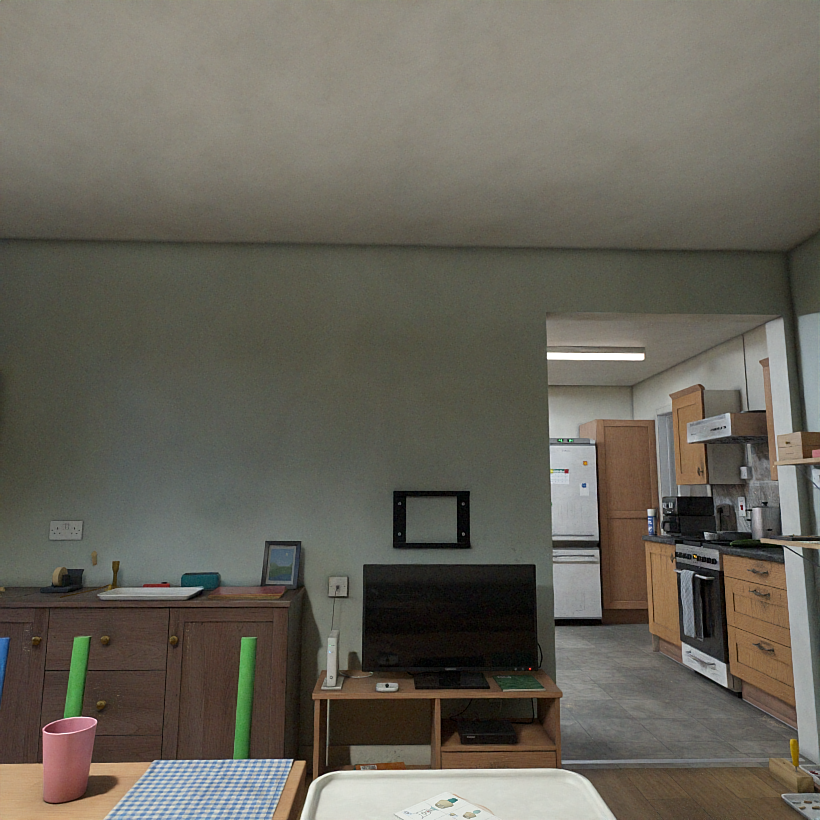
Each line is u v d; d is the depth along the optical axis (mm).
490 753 2399
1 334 2969
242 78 1868
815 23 1645
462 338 3044
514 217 2783
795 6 1588
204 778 998
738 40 1707
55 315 2991
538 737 2500
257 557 2865
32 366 2953
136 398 2948
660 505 6108
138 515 2873
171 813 887
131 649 2396
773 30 1670
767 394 3904
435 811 901
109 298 3011
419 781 997
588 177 2435
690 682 4109
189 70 1834
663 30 1671
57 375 2951
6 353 2957
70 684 1304
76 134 2159
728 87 1901
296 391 2979
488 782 997
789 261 3148
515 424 2993
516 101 1972
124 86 1906
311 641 2822
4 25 1661
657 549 4833
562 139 2179
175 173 2416
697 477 4791
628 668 4445
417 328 3043
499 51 1752
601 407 6853
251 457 2928
